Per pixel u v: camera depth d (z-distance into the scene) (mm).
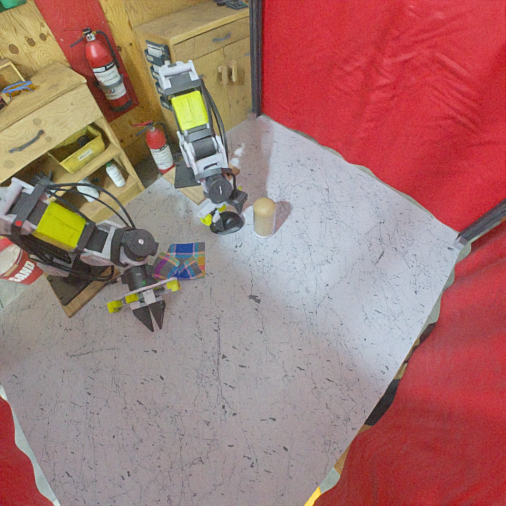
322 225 748
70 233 431
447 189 669
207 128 527
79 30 1013
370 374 551
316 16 587
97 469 467
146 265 516
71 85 934
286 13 627
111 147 1363
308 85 774
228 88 1615
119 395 542
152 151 1646
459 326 484
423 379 458
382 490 320
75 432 501
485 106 473
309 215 766
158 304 507
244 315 631
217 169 536
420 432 365
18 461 445
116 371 569
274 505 436
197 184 807
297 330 609
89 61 1134
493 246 532
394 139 694
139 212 792
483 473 227
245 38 1423
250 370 569
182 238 741
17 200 394
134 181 1596
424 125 596
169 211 789
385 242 715
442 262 678
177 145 2028
